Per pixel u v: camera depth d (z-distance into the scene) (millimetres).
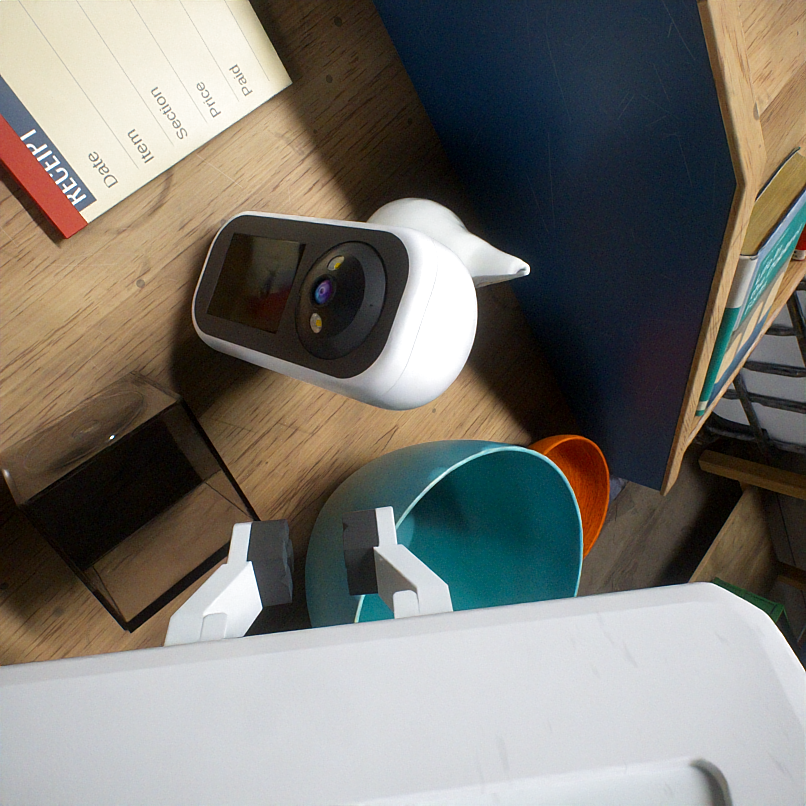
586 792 113
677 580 2551
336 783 113
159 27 313
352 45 386
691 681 126
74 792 114
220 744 120
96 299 328
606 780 114
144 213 334
